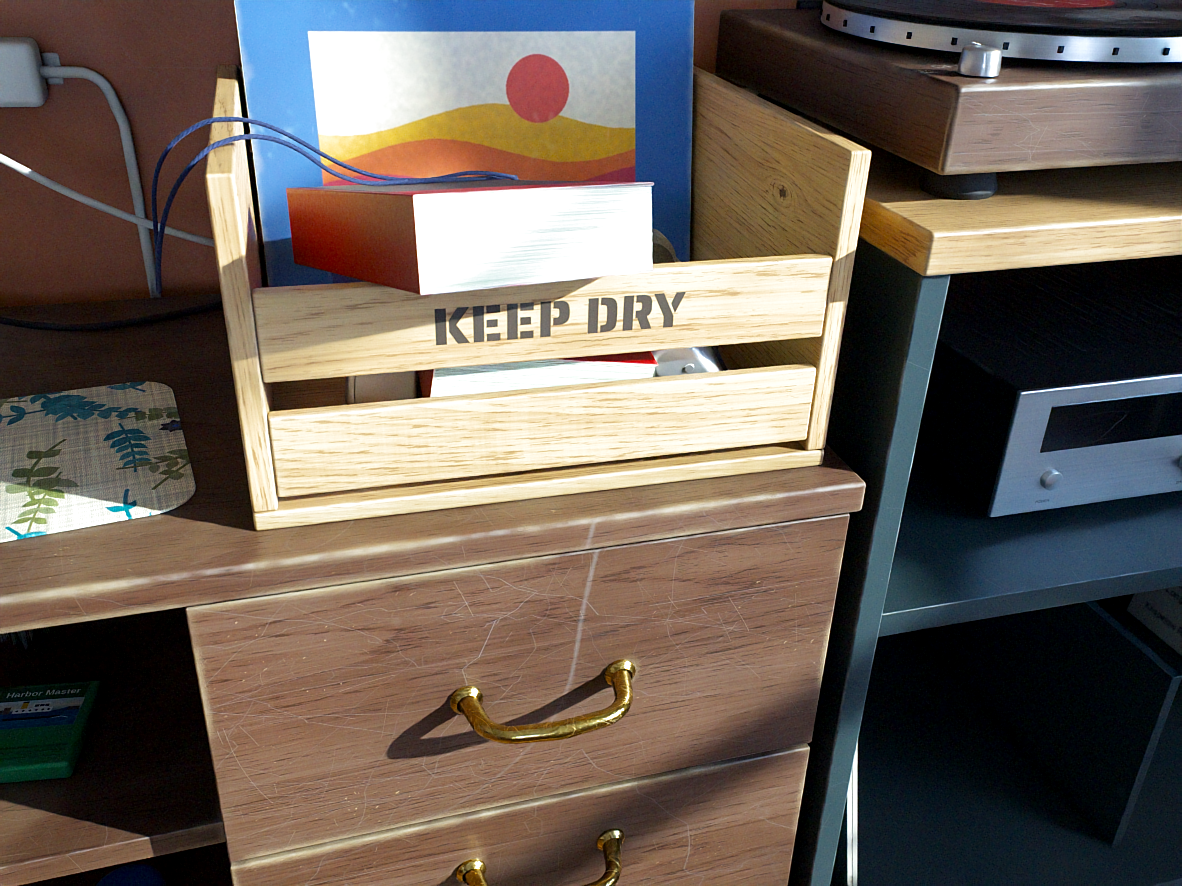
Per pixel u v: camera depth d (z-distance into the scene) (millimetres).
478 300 571
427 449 605
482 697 664
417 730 665
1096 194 676
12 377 764
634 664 691
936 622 761
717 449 678
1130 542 833
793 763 782
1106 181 705
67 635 851
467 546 607
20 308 876
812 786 829
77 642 844
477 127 757
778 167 676
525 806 724
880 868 1015
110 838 680
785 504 660
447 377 602
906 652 1295
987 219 622
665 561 659
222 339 835
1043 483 827
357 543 594
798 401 659
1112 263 1057
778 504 658
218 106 637
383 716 652
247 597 582
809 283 621
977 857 1031
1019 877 1013
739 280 608
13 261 893
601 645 676
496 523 616
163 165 891
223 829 696
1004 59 678
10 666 818
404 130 744
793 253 667
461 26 734
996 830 1061
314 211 607
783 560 686
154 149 883
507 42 745
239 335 545
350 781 668
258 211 802
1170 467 865
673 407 636
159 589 564
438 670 648
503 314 579
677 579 668
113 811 699
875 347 670
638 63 774
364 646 623
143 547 584
